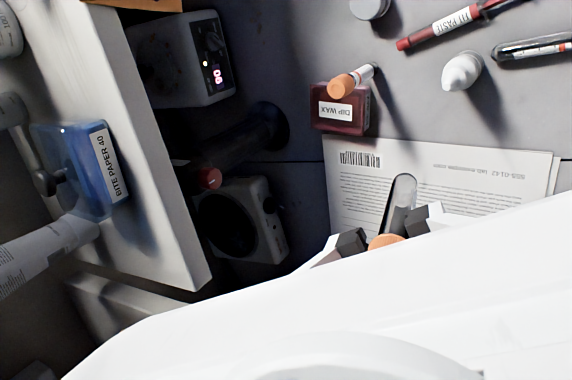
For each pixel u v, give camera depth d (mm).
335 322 92
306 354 62
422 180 396
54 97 316
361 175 431
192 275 323
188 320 132
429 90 357
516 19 300
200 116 534
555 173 329
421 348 61
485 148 350
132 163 295
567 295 71
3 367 414
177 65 426
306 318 99
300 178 485
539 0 288
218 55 439
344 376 60
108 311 398
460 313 79
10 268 321
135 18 526
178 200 310
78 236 357
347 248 158
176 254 316
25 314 429
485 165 356
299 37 405
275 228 513
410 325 83
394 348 60
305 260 543
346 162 434
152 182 292
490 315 75
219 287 663
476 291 79
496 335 70
